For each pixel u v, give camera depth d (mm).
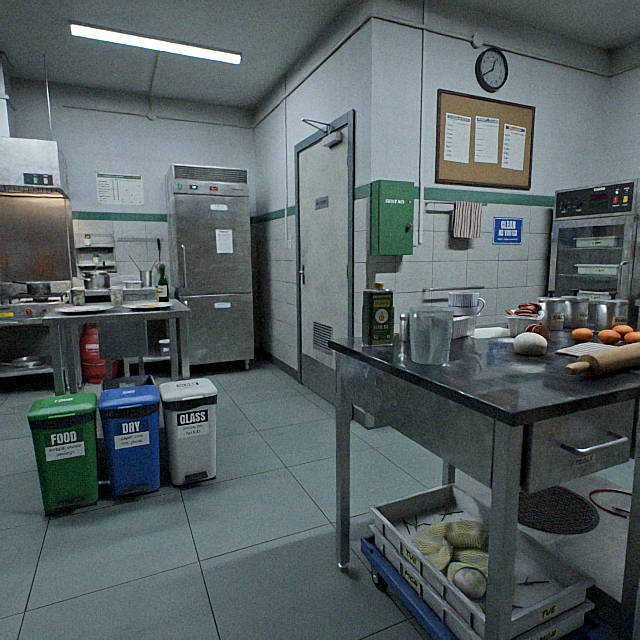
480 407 883
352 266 2951
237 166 4799
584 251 3362
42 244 4124
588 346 1346
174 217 3963
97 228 4303
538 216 3339
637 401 999
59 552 1737
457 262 3065
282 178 4107
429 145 2853
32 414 1891
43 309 3638
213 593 1518
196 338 4147
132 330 2933
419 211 2868
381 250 2670
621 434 980
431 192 2898
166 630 1369
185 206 3958
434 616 1232
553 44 3193
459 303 1523
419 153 2829
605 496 1680
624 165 3424
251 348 4388
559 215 3169
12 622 1403
